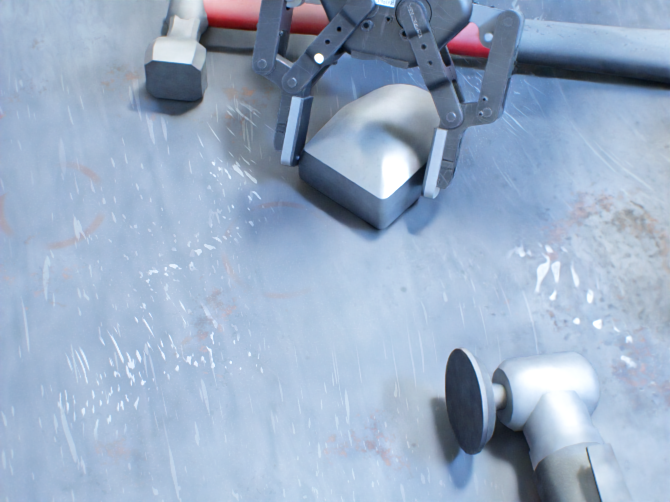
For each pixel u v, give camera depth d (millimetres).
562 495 688
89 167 839
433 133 791
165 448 737
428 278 798
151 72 849
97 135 853
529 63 875
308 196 829
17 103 866
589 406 727
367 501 722
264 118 862
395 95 831
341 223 819
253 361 767
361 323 781
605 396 758
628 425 748
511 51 774
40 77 878
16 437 739
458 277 799
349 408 751
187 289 792
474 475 731
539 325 782
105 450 736
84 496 721
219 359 767
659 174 842
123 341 773
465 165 844
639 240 815
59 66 883
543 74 885
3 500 719
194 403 752
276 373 763
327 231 816
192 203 825
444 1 778
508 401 724
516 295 793
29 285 792
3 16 906
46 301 786
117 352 769
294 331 778
